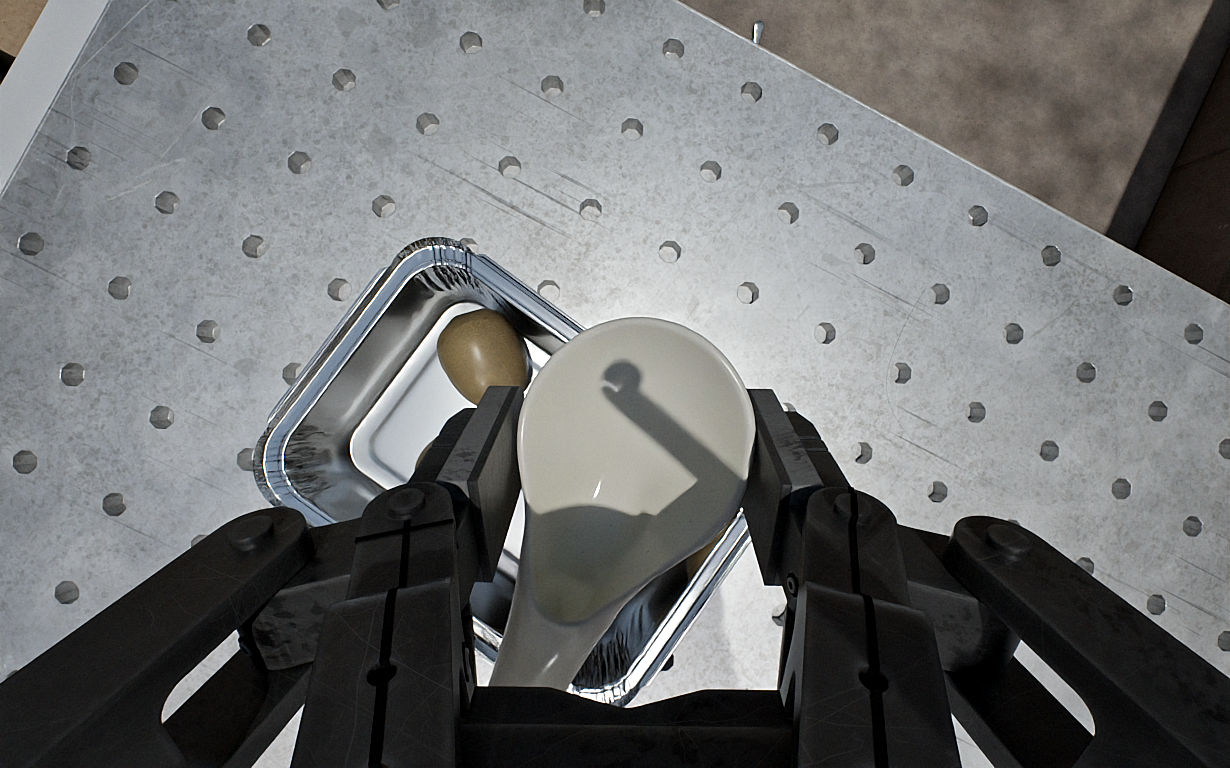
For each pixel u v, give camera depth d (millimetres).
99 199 272
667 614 246
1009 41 1251
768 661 290
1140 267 305
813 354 293
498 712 50
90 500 270
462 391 243
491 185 283
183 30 275
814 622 51
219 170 275
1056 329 301
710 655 288
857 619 52
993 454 299
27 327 269
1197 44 1279
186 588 61
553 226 285
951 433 297
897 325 296
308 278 277
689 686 287
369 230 280
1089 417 302
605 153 287
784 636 78
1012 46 1251
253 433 275
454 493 82
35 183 270
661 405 108
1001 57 1250
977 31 1247
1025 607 60
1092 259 303
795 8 1221
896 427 295
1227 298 1005
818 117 294
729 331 290
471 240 286
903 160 297
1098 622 57
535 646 99
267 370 276
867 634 50
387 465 278
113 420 271
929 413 297
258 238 282
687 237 289
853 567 64
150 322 273
